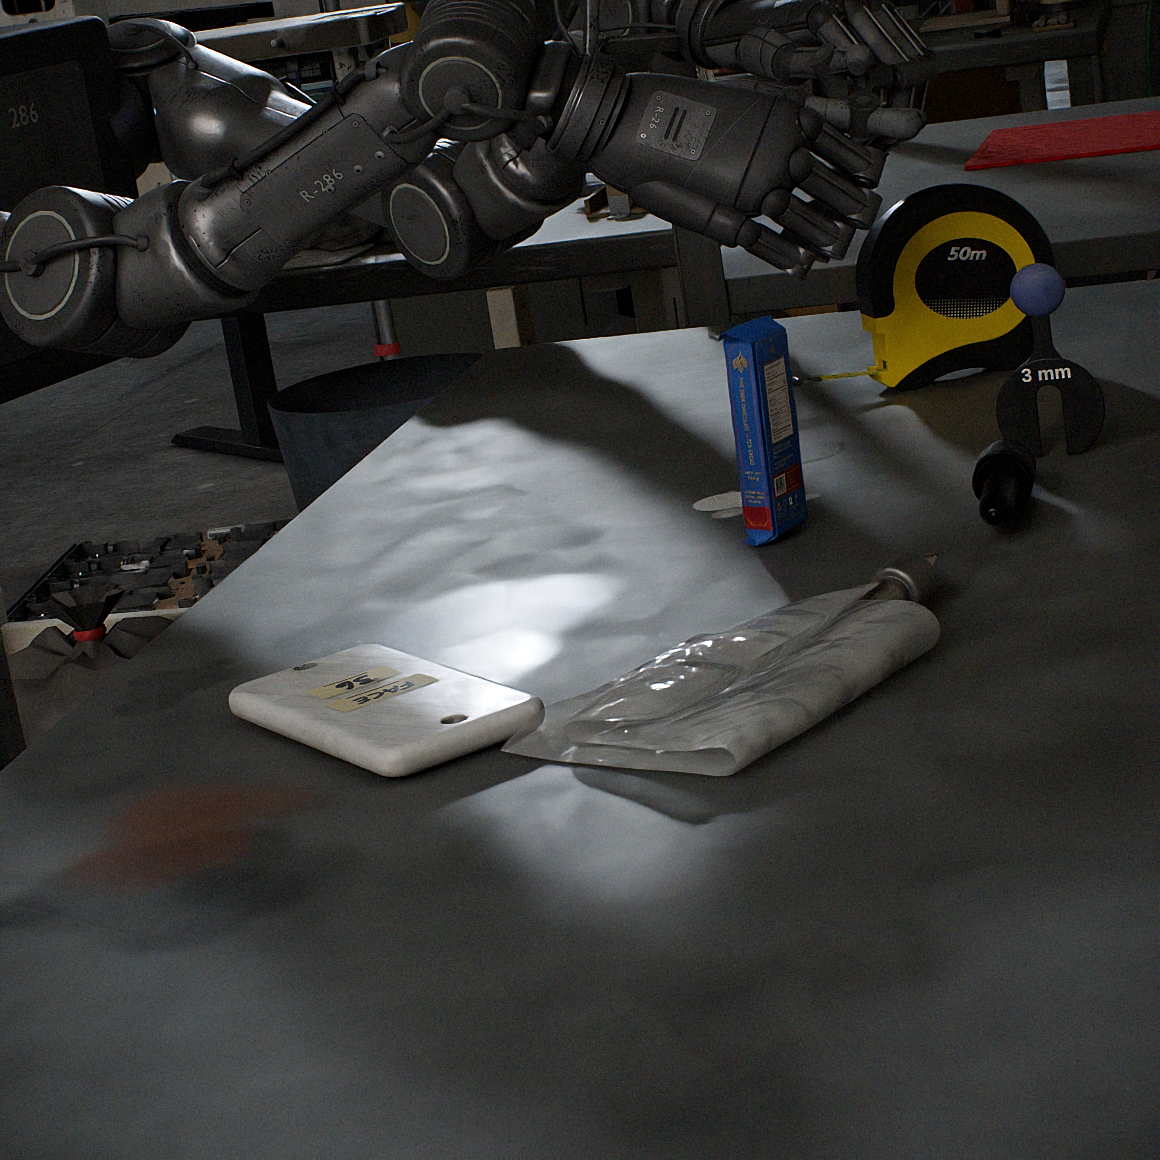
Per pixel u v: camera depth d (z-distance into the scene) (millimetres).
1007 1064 792
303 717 1176
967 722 1085
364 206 2169
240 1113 839
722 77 4137
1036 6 4511
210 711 1257
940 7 7425
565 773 1099
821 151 1536
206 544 4393
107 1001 941
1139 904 888
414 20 5650
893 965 871
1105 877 914
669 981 886
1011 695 1108
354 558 1496
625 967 902
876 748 1072
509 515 1538
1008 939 877
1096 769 1013
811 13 1700
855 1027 832
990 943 876
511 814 1062
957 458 1508
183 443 5933
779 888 948
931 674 1150
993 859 944
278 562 1513
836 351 1851
